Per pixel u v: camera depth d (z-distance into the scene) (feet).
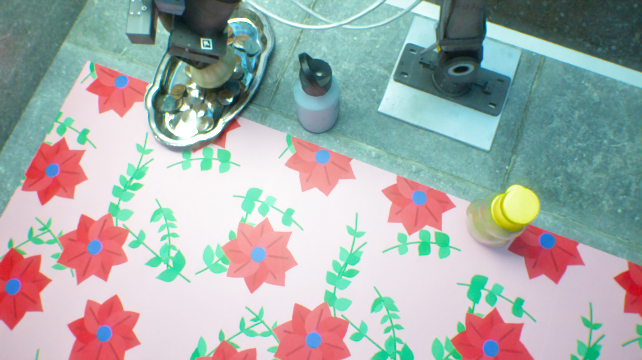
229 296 2.512
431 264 2.521
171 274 2.549
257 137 2.723
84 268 2.570
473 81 2.467
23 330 2.499
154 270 2.556
